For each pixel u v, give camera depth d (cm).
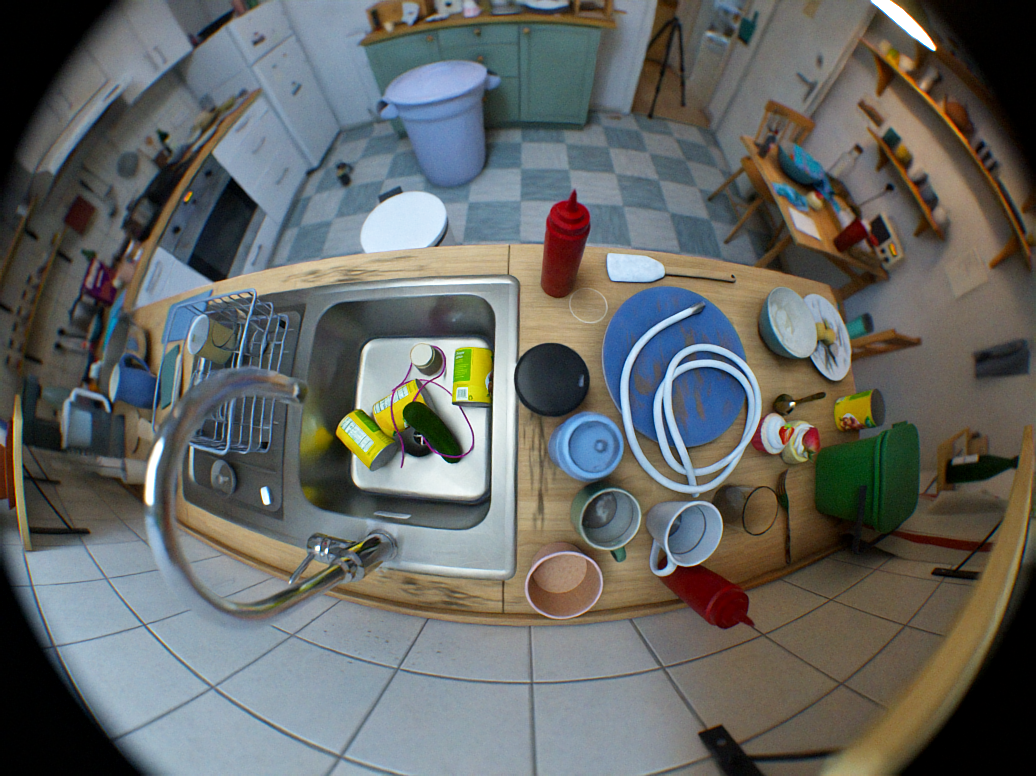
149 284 66.4
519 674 24.3
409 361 63.6
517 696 20.4
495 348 47.2
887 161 52.8
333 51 117.9
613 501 41.3
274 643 20.0
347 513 42.1
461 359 56.1
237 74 76.4
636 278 49.4
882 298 80.3
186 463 41.9
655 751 10.6
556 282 44.6
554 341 47.7
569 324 48.3
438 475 58.1
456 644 29.9
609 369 43.9
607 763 10.4
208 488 41.5
